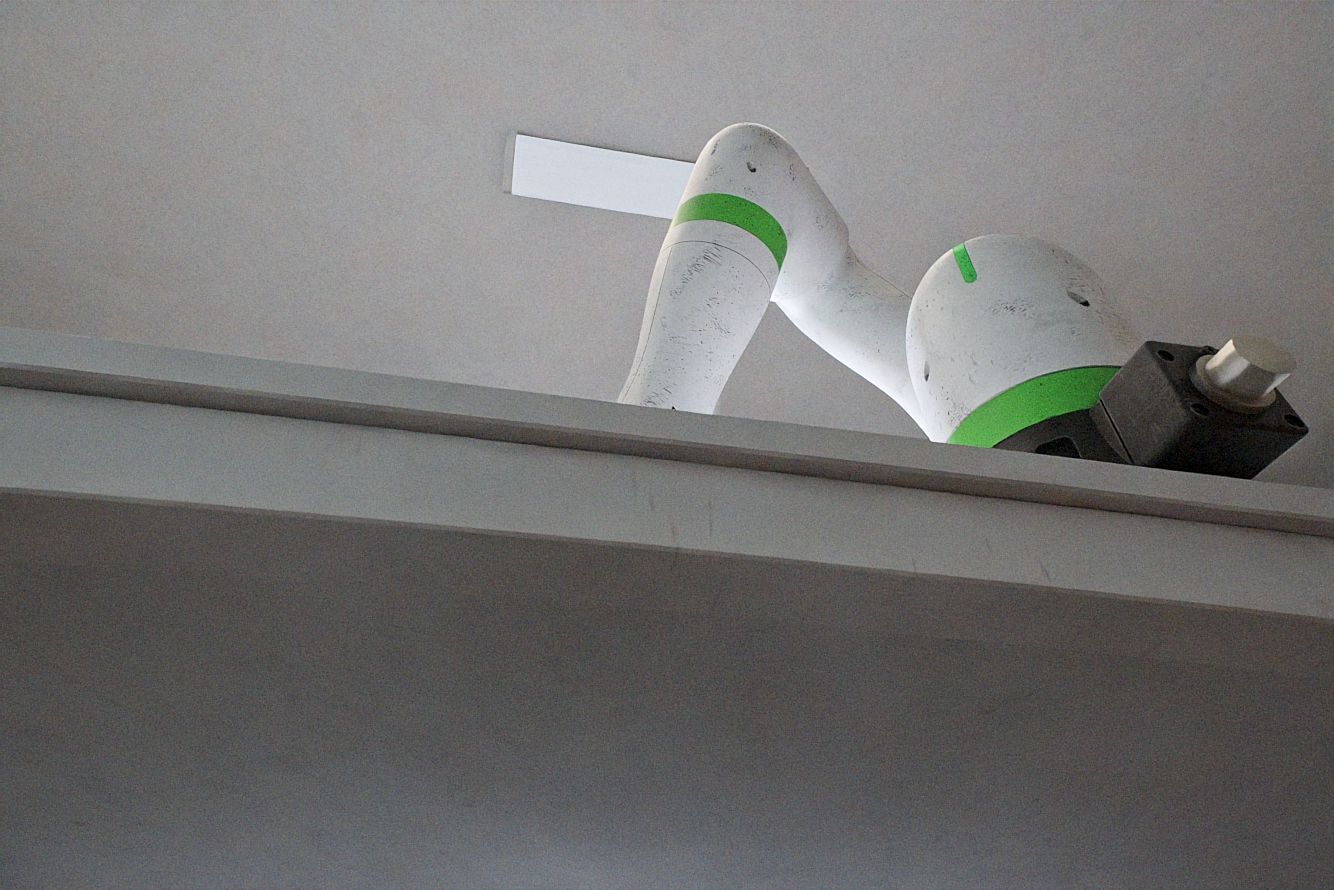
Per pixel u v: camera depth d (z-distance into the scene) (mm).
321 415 330
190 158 2005
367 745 569
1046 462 378
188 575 413
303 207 2103
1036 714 543
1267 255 2252
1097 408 449
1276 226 2187
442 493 318
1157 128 1979
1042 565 351
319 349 2453
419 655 478
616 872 796
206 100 1901
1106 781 627
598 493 332
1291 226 2189
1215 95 1928
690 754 590
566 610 444
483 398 340
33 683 490
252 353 2463
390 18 1771
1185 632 369
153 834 685
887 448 365
